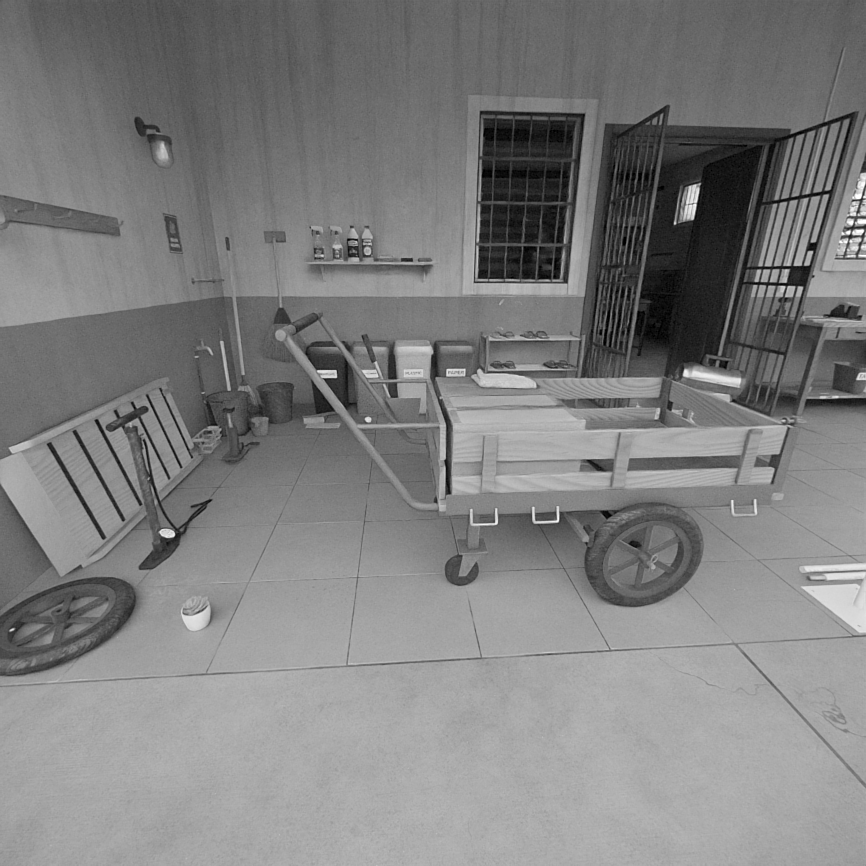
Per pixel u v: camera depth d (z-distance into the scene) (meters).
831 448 2.928
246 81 3.061
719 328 4.076
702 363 3.723
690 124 3.352
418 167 3.316
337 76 3.089
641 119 3.317
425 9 2.998
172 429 2.479
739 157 3.782
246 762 1.037
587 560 1.443
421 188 3.366
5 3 1.575
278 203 3.329
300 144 3.211
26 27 1.664
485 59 3.119
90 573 1.683
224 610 1.502
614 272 6.077
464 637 1.396
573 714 1.153
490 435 1.319
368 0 2.960
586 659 1.318
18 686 1.224
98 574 1.678
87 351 1.954
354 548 1.843
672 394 2.018
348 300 3.604
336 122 3.181
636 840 0.897
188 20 2.926
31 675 1.258
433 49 3.077
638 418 2.103
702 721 1.137
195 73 3.025
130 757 1.046
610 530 1.398
